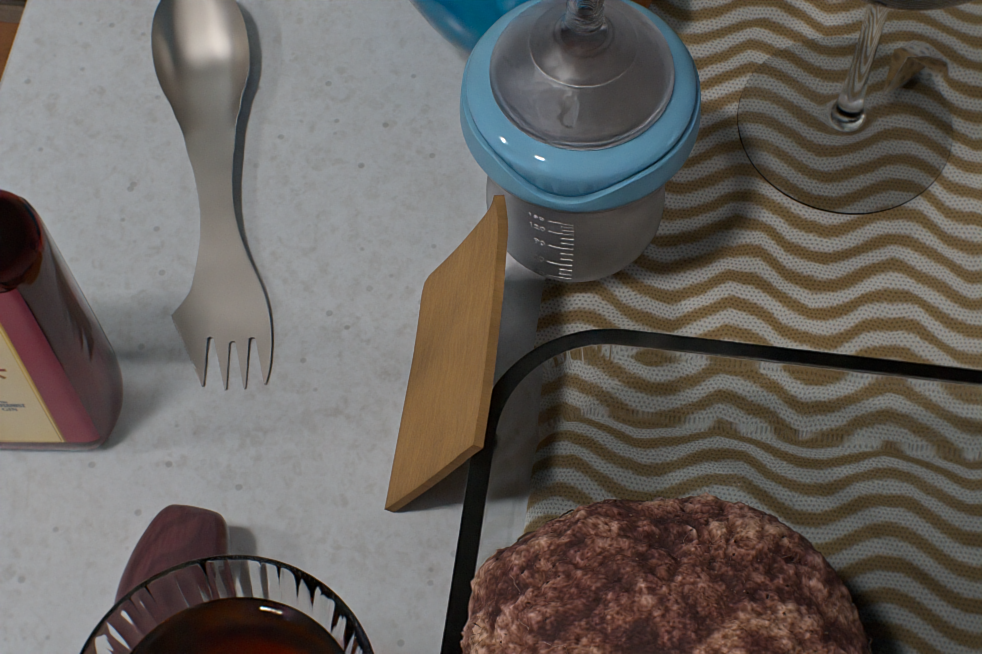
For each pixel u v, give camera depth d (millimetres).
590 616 475
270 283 646
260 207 662
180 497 606
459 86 688
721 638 471
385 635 582
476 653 486
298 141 676
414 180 667
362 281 646
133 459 613
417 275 647
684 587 478
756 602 479
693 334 633
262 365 628
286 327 638
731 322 635
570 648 471
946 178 662
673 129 560
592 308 638
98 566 595
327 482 608
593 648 471
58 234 658
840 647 483
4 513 604
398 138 676
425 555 595
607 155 554
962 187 661
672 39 576
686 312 637
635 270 646
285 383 627
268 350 630
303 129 679
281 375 628
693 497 518
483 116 563
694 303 639
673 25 699
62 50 699
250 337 633
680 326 634
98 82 691
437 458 568
